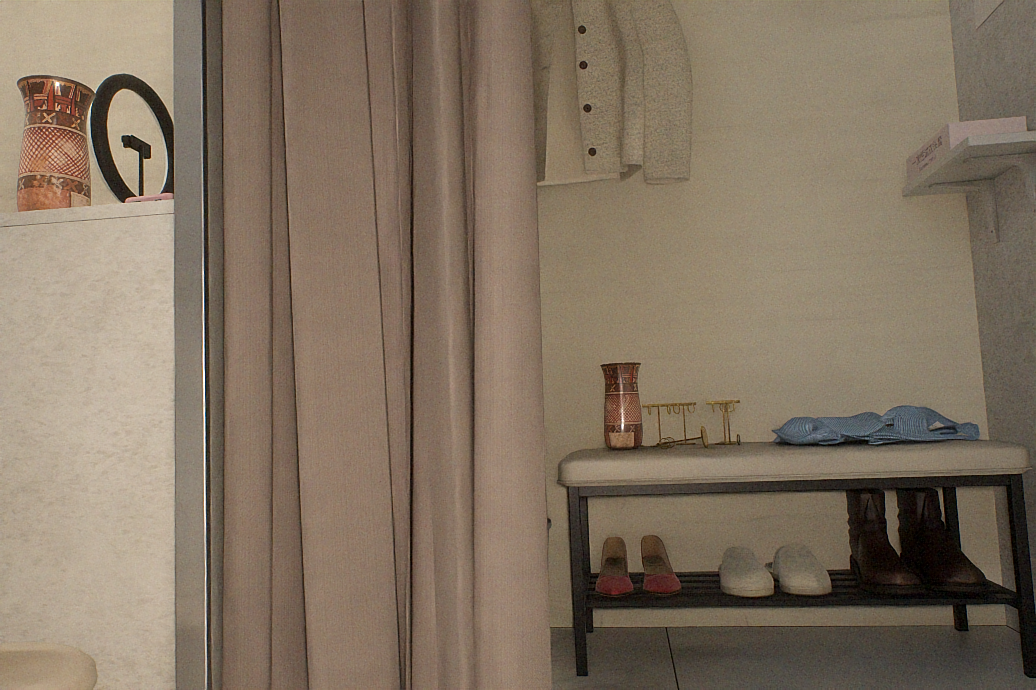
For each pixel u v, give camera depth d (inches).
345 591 32.57
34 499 36.64
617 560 71.45
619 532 75.22
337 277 34.05
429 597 33.09
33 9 84.51
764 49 77.00
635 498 75.27
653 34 73.13
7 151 83.61
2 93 84.13
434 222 33.63
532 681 31.61
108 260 37.10
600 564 75.22
